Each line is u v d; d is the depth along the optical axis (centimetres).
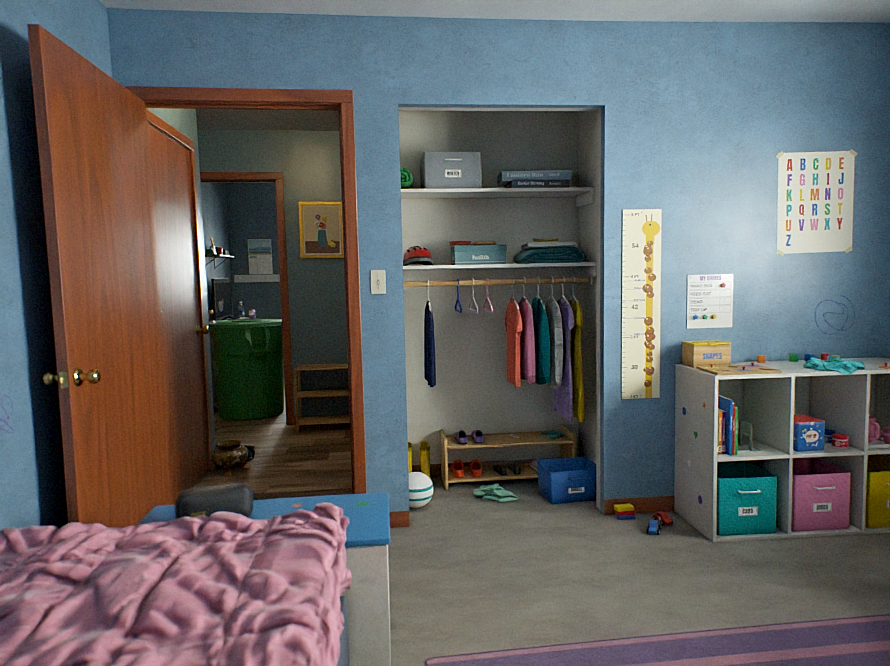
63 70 217.3
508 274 394.4
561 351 355.6
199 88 292.9
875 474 305.9
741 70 320.2
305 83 298.8
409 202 384.1
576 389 364.5
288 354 542.9
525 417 403.7
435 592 255.7
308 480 399.5
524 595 252.0
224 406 572.8
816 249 332.8
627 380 327.9
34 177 221.9
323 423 524.9
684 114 319.2
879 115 329.9
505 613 239.1
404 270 387.4
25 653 115.8
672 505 336.3
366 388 314.6
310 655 114.8
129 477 260.3
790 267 332.3
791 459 298.6
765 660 208.5
